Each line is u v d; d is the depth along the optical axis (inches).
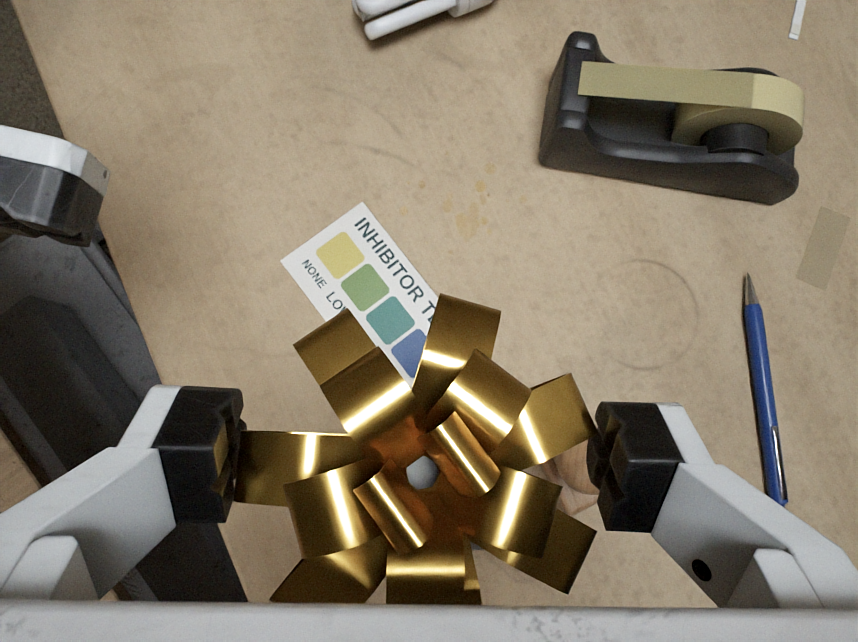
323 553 3.76
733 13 15.69
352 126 14.81
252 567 13.16
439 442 3.66
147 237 14.18
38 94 45.41
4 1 46.44
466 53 15.22
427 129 14.87
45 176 3.88
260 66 14.95
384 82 15.01
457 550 3.82
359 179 14.60
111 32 14.93
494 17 15.40
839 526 13.79
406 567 3.74
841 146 15.24
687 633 2.62
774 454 13.60
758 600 3.26
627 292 14.44
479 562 13.36
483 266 14.40
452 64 15.16
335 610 2.61
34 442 18.48
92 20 14.96
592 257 14.54
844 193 15.04
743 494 3.73
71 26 14.92
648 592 13.41
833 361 14.38
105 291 37.49
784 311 14.52
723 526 3.75
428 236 14.45
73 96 14.64
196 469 3.85
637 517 4.24
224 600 31.33
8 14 46.29
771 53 15.56
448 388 3.94
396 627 2.55
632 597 13.38
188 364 13.77
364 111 14.88
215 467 3.85
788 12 15.76
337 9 15.27
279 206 14.42
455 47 15.24
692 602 13.41
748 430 14.04
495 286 14.33
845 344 14.45
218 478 4.05
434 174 14.70
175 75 14.83
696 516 3.91
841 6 15.85
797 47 15.61
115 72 14.78
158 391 4.15
